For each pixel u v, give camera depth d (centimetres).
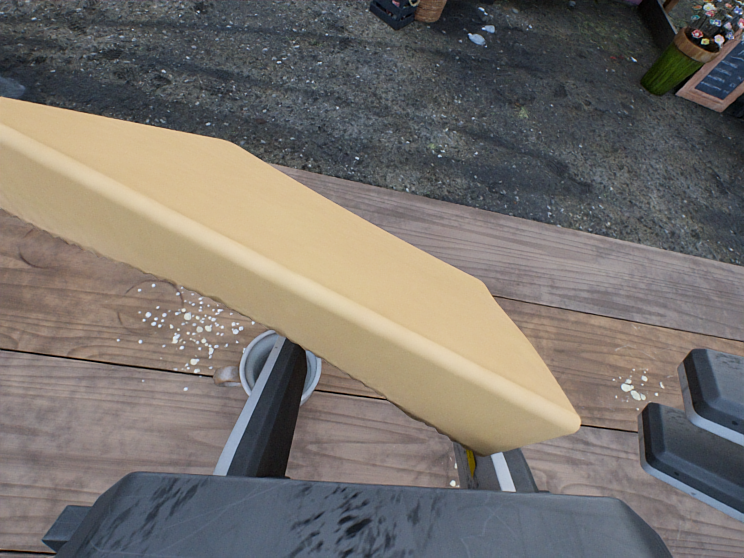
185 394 37.0
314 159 153.7
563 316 51.6
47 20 156.8
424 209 55.0
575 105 216.0
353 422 39.3
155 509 5.4
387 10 208.0
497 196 167.3
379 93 182.3
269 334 31.8
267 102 162.9
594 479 42.1
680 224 186.7
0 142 5.4
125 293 40.2
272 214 8.0
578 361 48.8
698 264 62.7
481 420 6.3
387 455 38.5
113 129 8.1
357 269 7.2
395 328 5.5
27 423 33.3
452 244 53.1
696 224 189.6
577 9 277.1
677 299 57.9
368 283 6.7
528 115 201.2
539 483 40.6
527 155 185.3
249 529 5.2
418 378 6.1
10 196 6.5
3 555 29.1
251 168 12.0
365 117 172.2
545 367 7.0
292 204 10.1
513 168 178.5
